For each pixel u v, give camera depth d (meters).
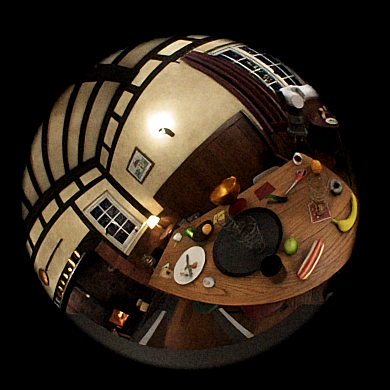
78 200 1.187
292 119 0.184
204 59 0.285
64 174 0.940
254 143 0.856
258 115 0.634
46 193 0.527
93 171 1.600
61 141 0.472
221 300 0.272
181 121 0.963
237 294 0.253
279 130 0.494
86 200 1.320
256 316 0.228
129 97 0.786
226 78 0.467
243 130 0.815
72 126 0.508
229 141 0.937
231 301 0.243
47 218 0.522
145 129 1.103
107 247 1.286
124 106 0.886
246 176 1.107
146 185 1.694
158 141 1.180
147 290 1.613
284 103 0.147
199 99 0.749
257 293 0.204
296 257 0.182
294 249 0.184
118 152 1.424
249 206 0.558
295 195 0.319
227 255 0.435
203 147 1.051
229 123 0.810
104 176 1.763
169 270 0.629
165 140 1.153
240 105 0.675
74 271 0.580
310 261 0.114
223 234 0.566
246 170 1.065
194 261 0.572
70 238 0.843
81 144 0.957
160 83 0.645
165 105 0.858
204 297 0.331
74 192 1.153
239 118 0.742
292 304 0.223
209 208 1.553
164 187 1.541
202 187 1.376
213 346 0.251
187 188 1.452
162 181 1.553
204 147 1.048
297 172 0.355
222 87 0.585
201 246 0.645
